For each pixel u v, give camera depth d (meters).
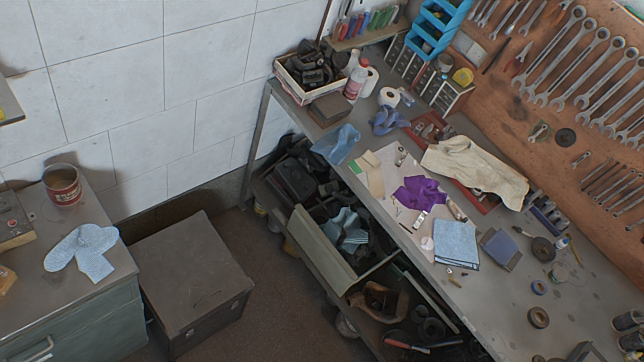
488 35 1.831
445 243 1.643
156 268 1.889
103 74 1.337
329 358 2.318
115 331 1.675
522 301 1.603
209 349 2.193
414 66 2.029
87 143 1.514
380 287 2.216
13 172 1.404
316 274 2.242
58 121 1.364
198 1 1.352
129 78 1.413
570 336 1.574
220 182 2.316
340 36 1.857
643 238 1.668
